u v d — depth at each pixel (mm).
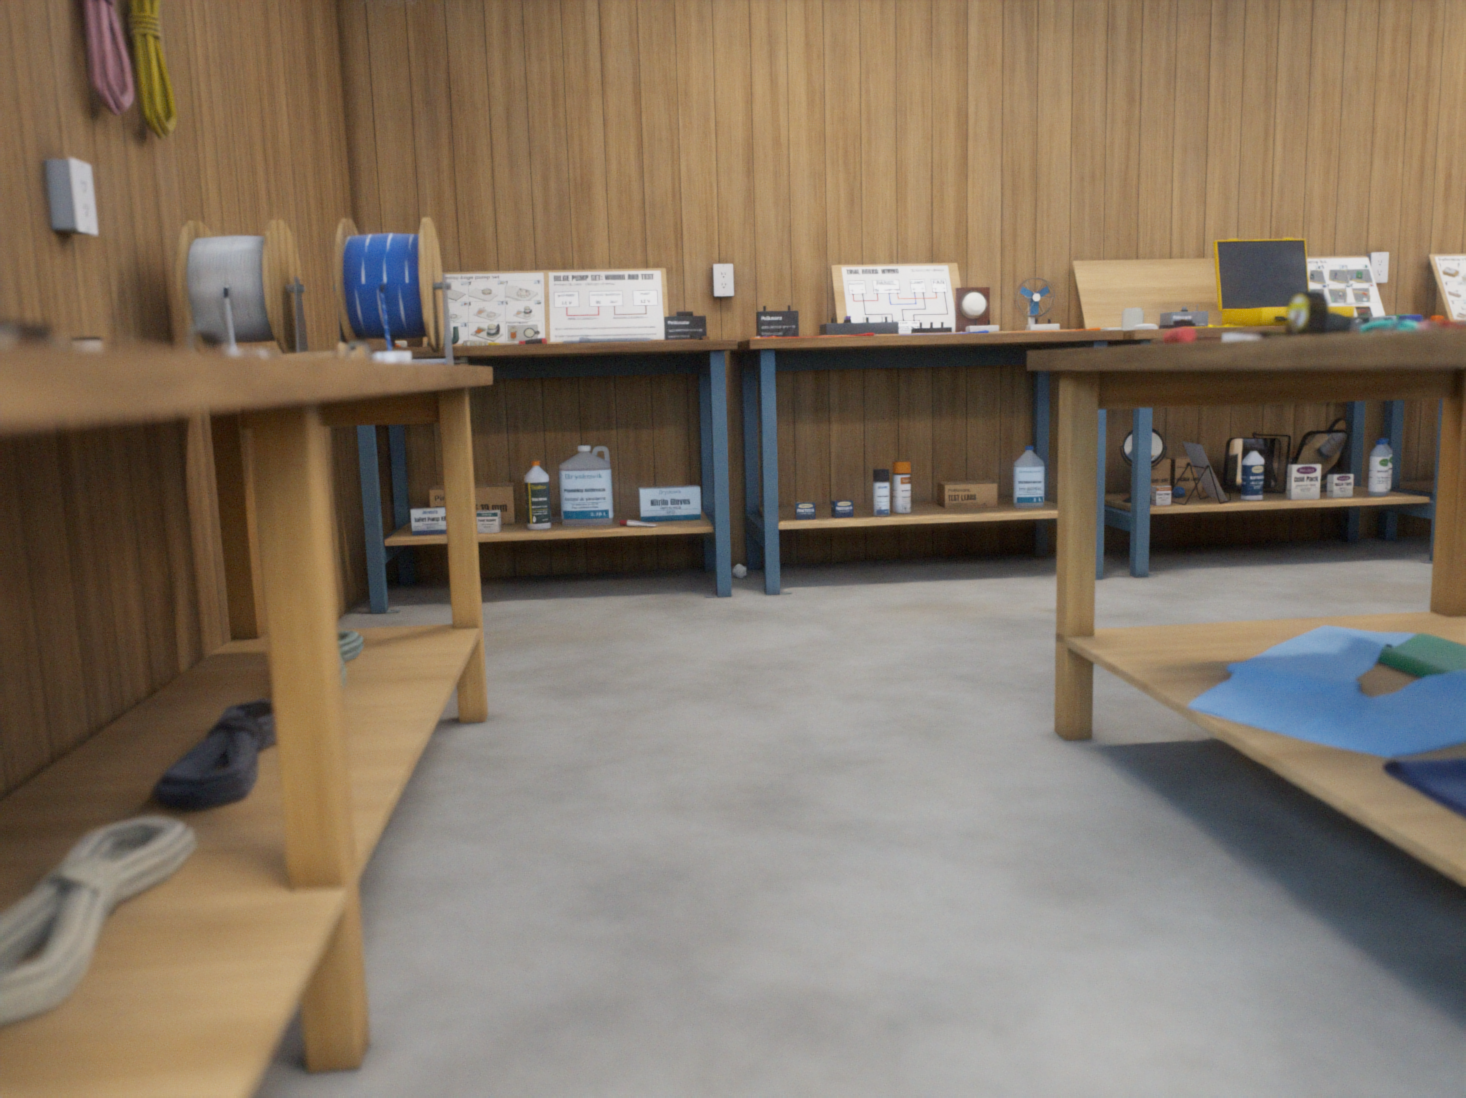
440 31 4242
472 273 4340
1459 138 4718
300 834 1277
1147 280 4581
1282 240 4404
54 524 1923
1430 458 4907
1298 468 4338
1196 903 1671
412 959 1571
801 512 4151
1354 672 2035
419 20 4229
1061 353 2203
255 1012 1039
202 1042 994
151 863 1285
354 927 1325
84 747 1819
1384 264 4714
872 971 1507
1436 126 4700
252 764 1611
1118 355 1956
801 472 4623
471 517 2571
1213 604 3689
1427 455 4903
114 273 2199
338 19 4199
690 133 4389
